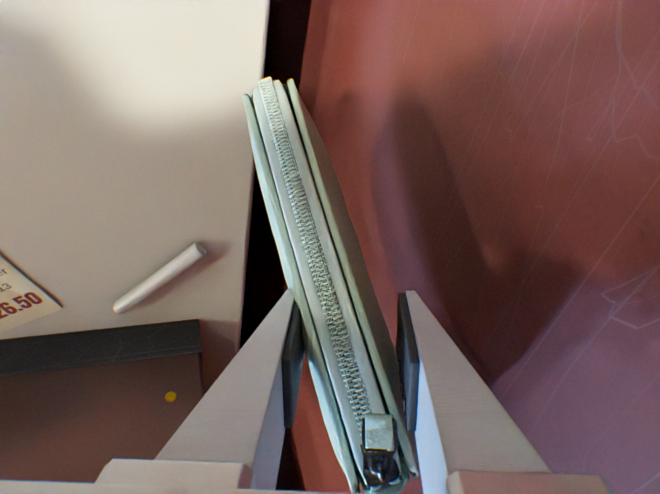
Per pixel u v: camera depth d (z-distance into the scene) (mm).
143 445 337
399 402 129
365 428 119
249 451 83
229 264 375
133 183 308
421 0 190
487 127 157
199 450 83
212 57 267
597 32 117
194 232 346
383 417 118
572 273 128
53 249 328
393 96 217
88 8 238
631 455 115
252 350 112
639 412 113
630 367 114
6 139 271
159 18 248
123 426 343
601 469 124
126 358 375
